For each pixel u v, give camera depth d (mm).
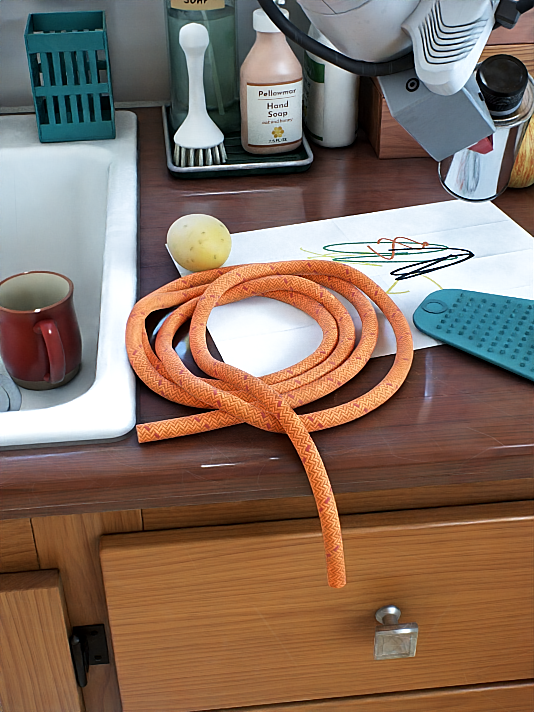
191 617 689
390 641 682
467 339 673
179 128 923
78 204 989
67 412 602
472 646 742
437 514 672
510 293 737
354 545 666
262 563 667
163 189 899
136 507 593
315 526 663
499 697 783
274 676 737
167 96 1083
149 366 634
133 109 1075
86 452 586
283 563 669
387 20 522
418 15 525
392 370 635
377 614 707
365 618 710
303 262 736
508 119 690
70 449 588
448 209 858
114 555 647
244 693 744
